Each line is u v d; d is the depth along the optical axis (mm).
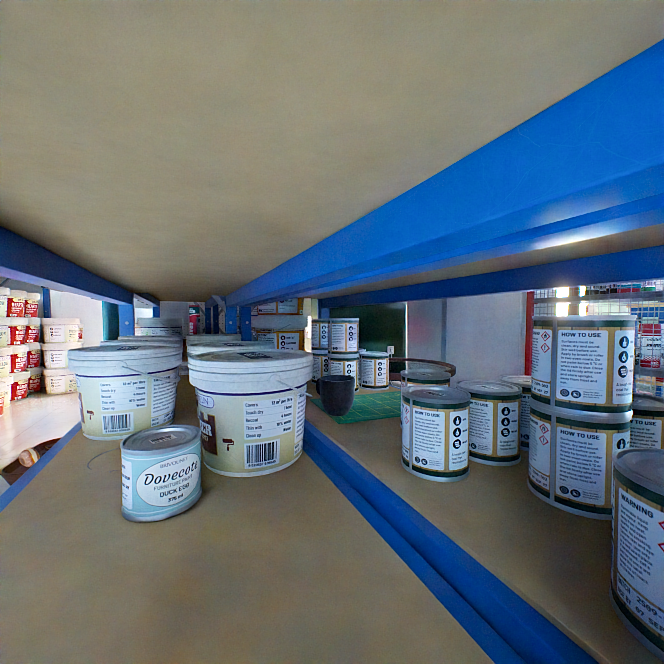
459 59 131
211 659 217
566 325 377
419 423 457
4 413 2491
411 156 207
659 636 221
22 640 233
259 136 184
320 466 501
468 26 117
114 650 224
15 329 2850
